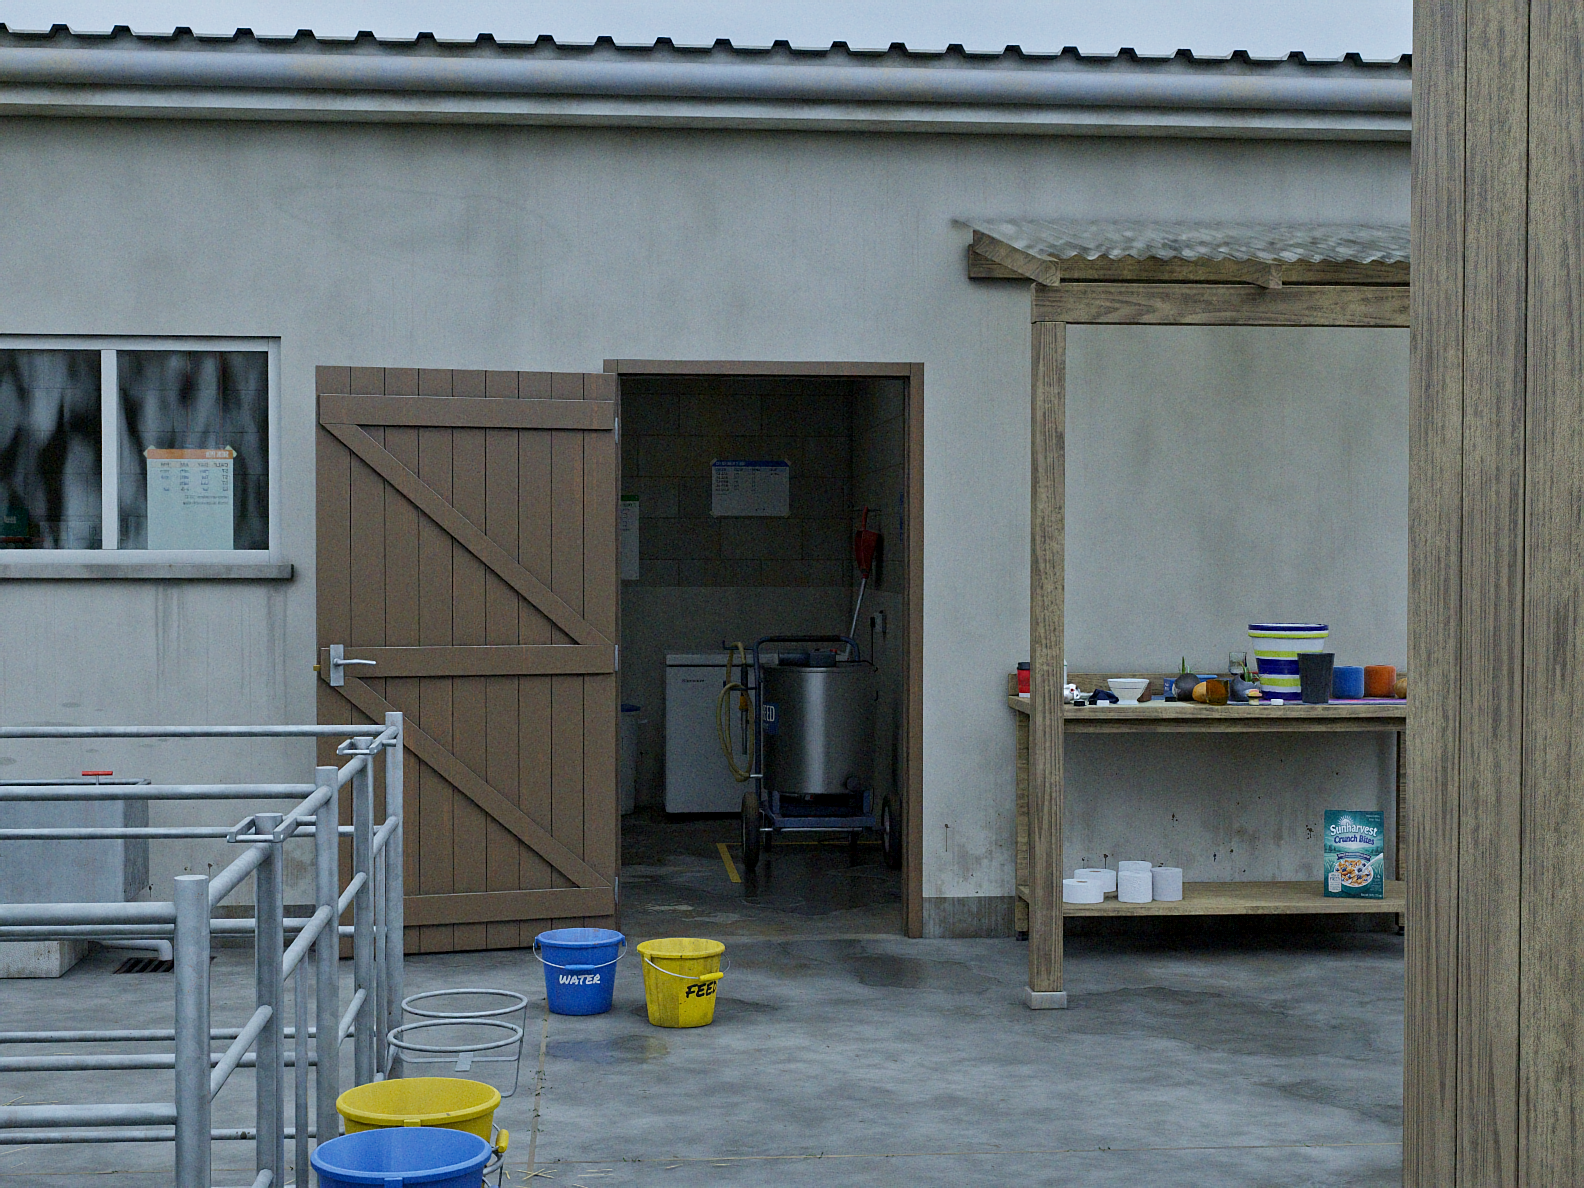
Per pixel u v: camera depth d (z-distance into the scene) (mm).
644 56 7665
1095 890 7597
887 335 7984
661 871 9707
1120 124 7819
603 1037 6407
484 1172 3513
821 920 8433
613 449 7866
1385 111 7900
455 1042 6339
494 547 7717
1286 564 8135
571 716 7840
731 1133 5357
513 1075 5943
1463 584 2275
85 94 7503
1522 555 2131
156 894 7806
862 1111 5569
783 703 9762
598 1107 5604
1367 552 8161
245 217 7775
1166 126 7852
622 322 7900
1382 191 8132
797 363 7958
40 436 11819
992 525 8035
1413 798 2415
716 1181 4950
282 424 7804
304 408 7809
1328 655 7583
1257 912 7557
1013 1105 5632
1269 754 8147
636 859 10080
